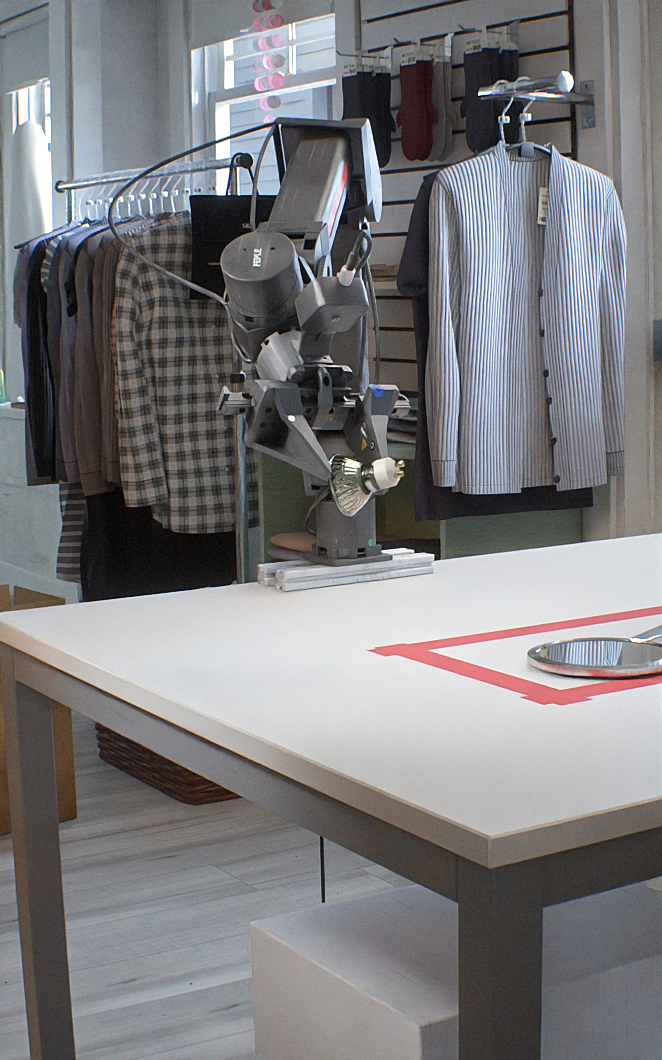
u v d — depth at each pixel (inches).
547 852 40.04
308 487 71.92
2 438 246.48
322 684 54.26
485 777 43.82
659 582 70.71
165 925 119.03
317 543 72.57
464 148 157.40
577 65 143.24
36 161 234.75
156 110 209.49
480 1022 40.72
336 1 173.05
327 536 71.84
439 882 41.73
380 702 51.83
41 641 61.54
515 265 133.57
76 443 178.32
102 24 204.36
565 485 138.08
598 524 146.75
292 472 166.49
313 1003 60.73
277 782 48.24
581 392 137.20
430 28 159.97
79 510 188.54
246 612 66.13
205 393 173.06
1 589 147.44
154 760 151.67
